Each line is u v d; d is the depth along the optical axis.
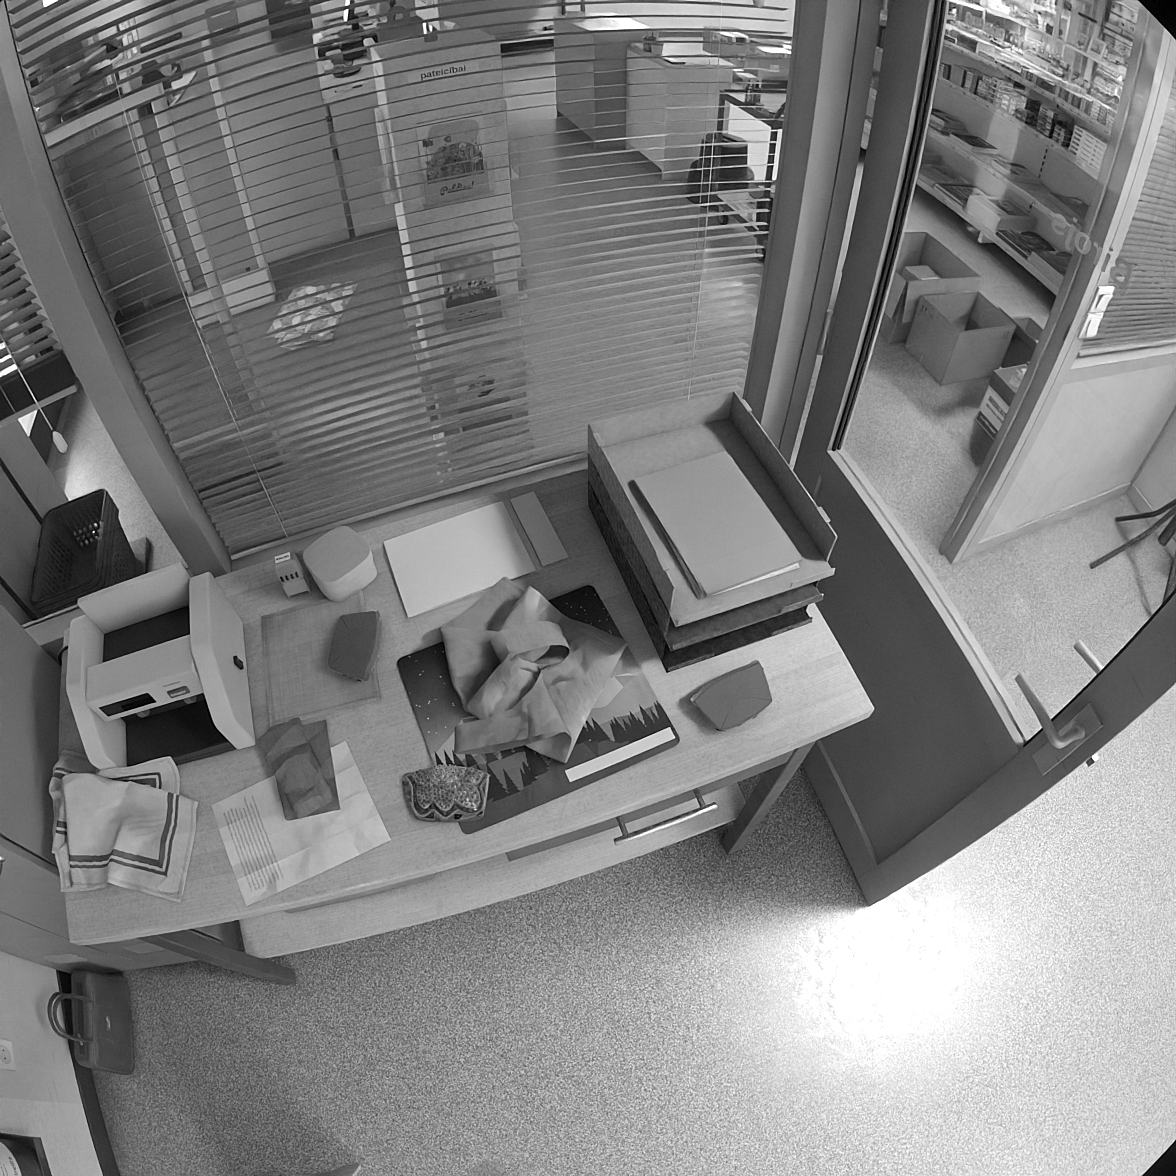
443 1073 1.466
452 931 1.684
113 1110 1.295
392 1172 1.299
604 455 1.072
